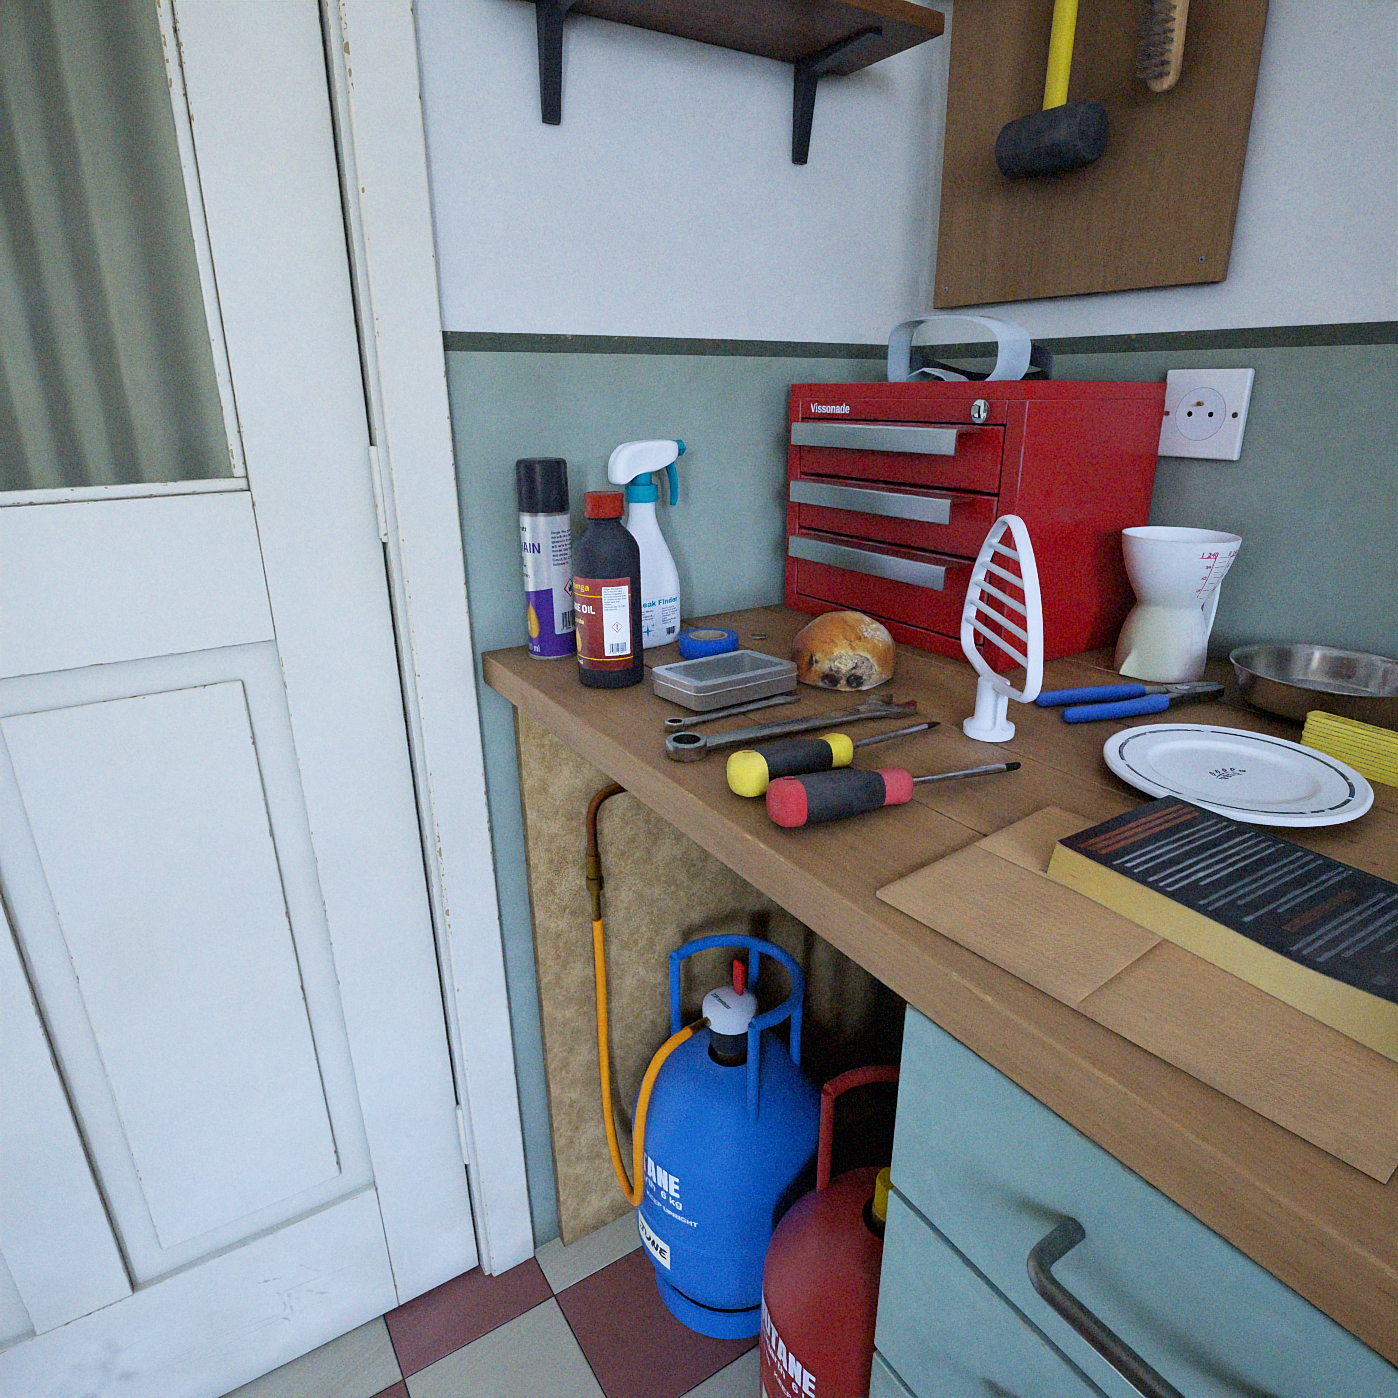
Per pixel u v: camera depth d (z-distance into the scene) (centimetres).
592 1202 123.1
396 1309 114.0
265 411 77.2
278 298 75.3
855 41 86.2
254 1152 97.0
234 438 77.0
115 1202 90.5
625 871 109.7
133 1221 92.1
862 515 96.5
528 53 79.5
